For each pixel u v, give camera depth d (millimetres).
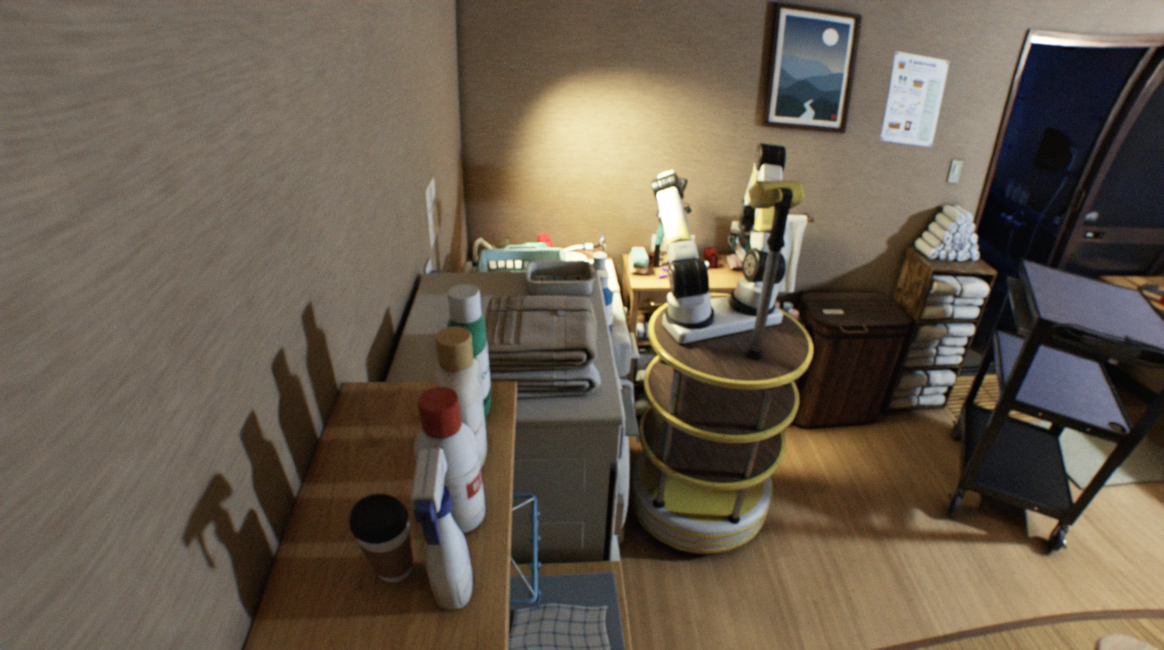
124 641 385
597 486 1221
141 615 406
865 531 2378
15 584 308
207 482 530
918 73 2348
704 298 1947
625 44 2265
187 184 499
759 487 2356
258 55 623
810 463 2751
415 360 1263
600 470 1196
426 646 585
